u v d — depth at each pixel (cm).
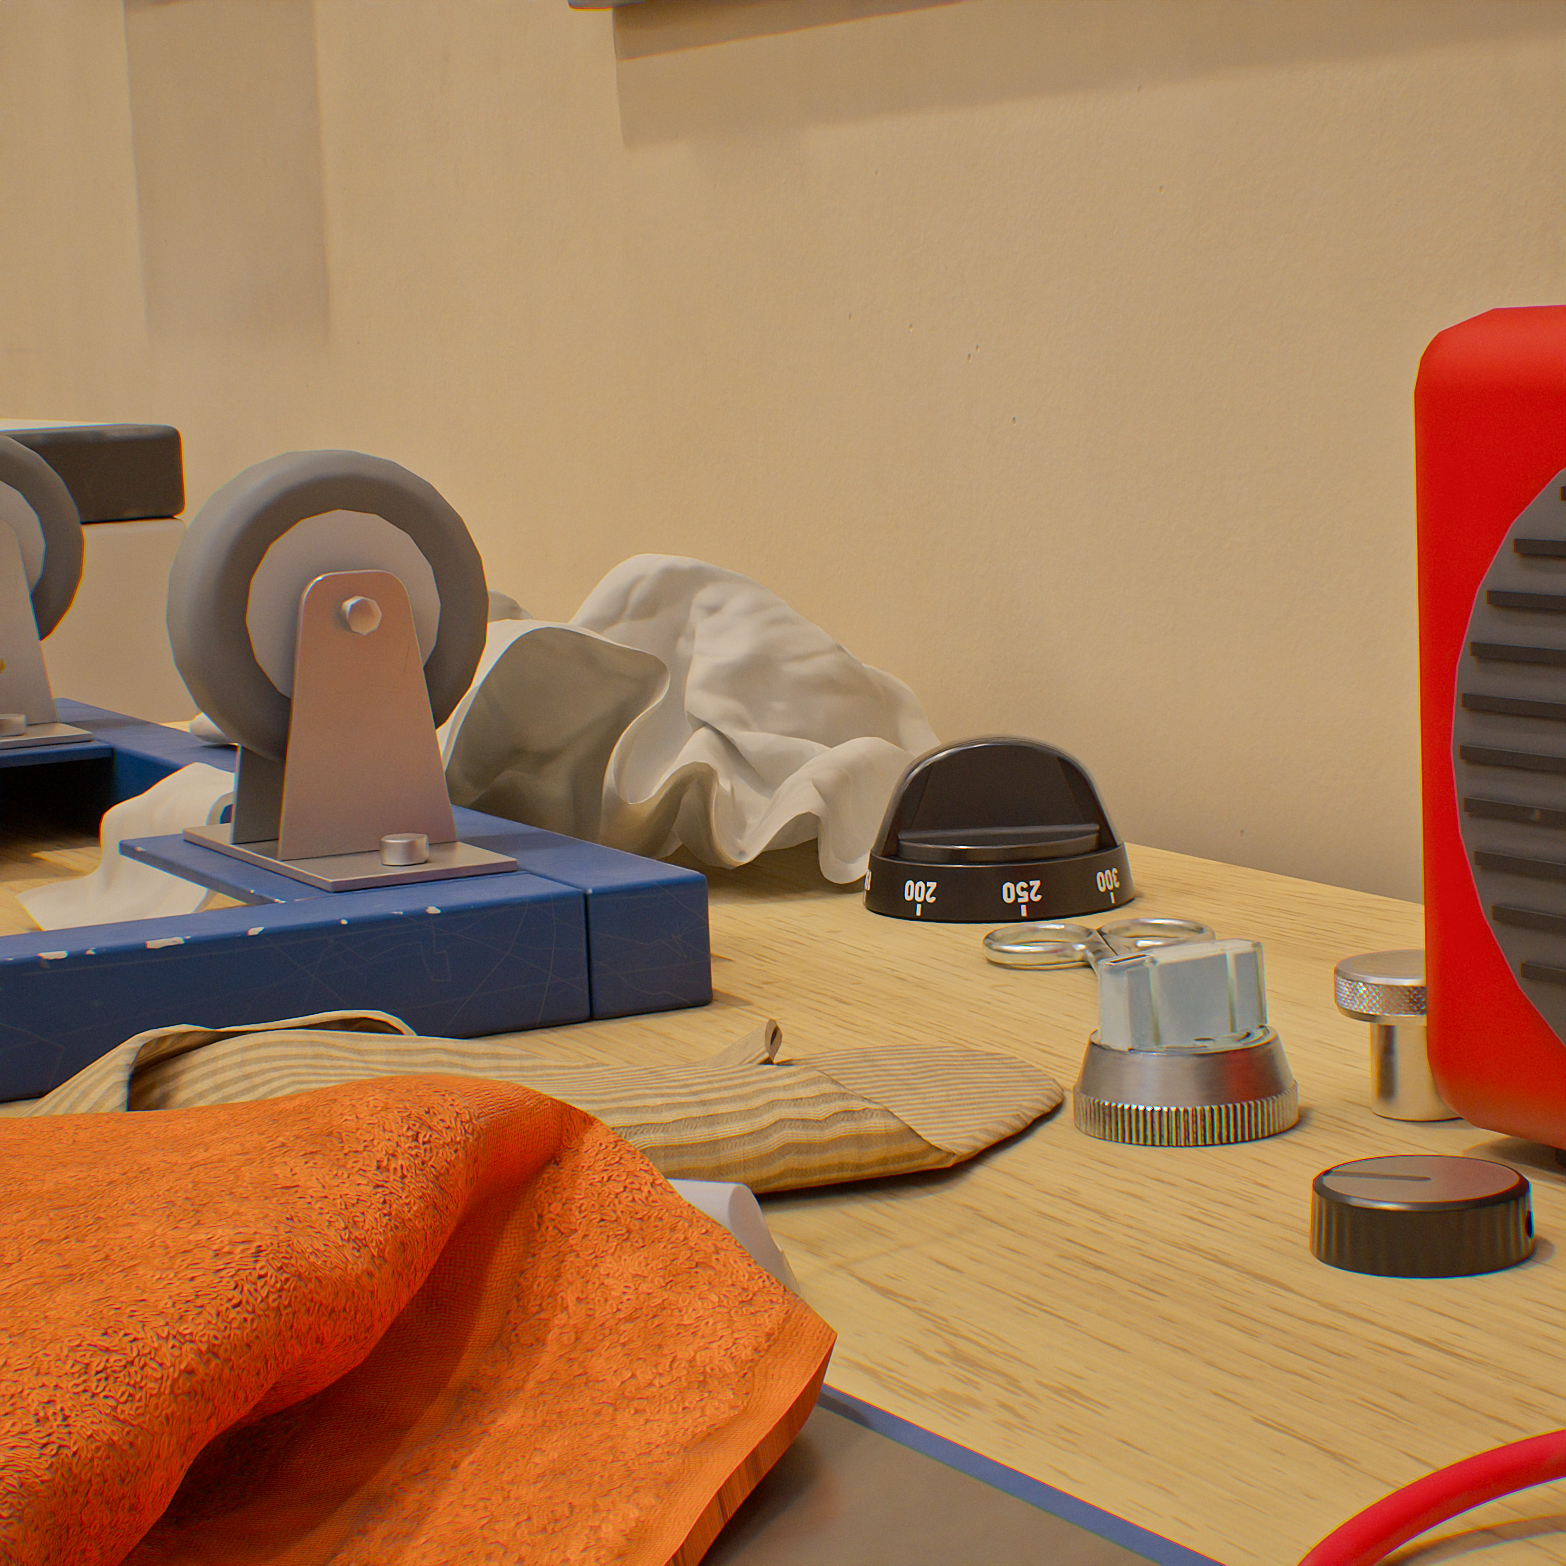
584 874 83.7
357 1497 43.6
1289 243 98.9
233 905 100.3
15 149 204.9
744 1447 42.6
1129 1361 55.0
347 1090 46.8
